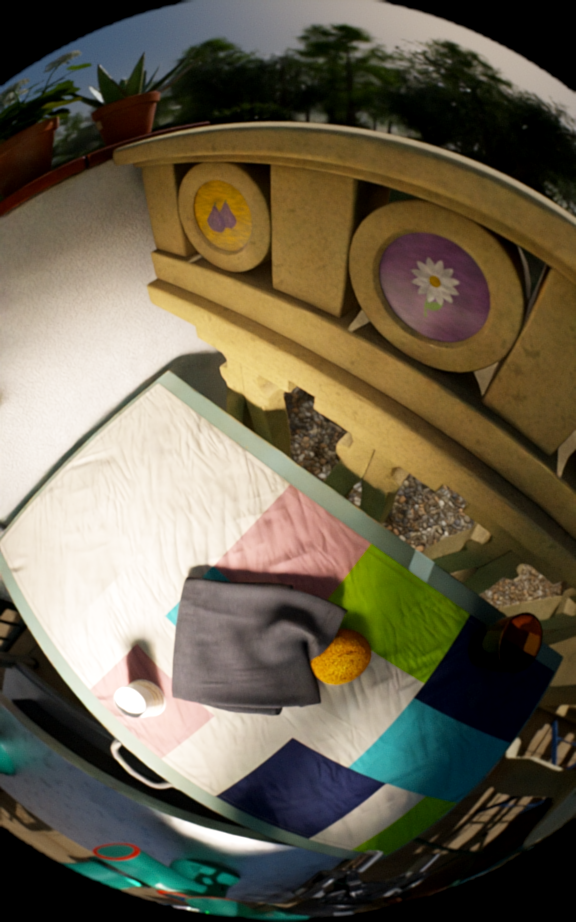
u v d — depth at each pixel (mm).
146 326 579
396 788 251
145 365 639
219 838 237
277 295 360
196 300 447
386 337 314
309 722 324
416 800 229
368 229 234
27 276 315
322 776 276
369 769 277
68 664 341
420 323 279
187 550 443
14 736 284
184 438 532
